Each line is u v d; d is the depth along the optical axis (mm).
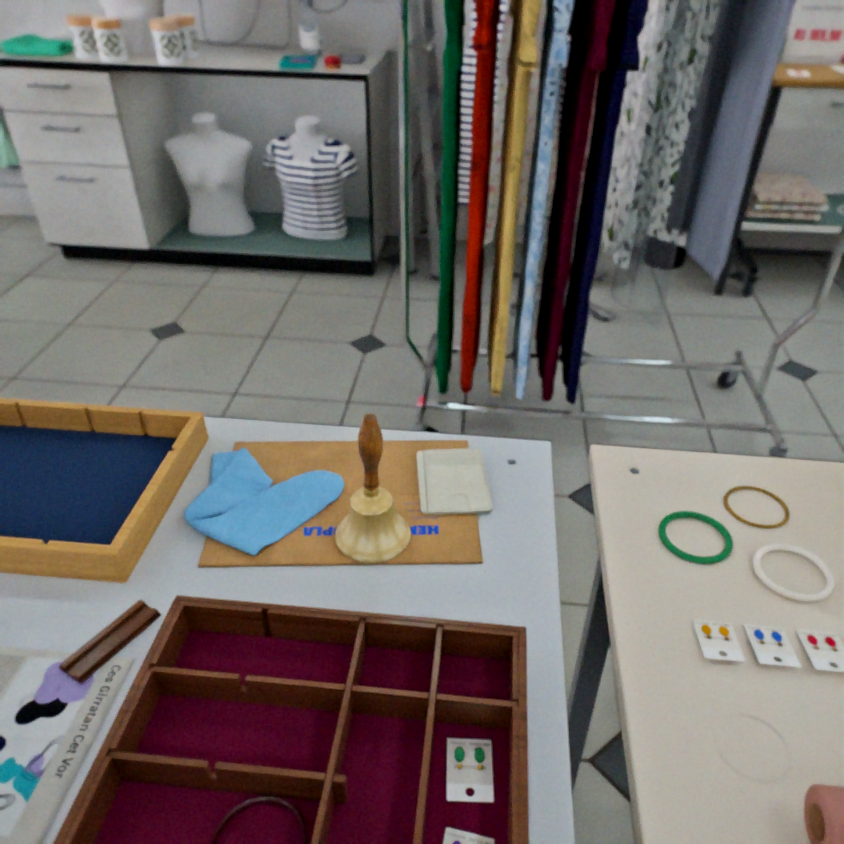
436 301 3121
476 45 1593
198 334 2869
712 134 1911
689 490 867
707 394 2563
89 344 2796
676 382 2624
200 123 3167
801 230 3007
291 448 917
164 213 3412
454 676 652
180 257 3366
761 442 2343
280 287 3213
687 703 641
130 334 2862
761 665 673
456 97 1759
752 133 1633
